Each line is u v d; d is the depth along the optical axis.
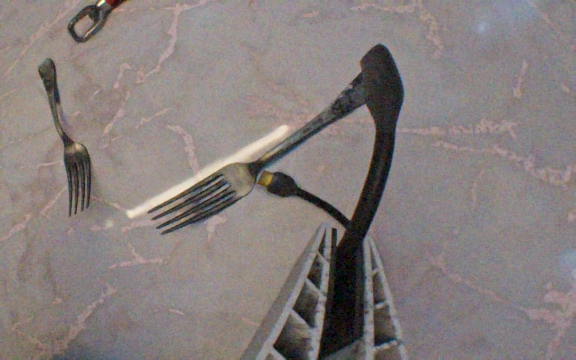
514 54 0.111
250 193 0.169
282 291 0.062
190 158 0.193
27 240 0.228
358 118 0.154
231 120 0.189
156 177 0.199
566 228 0.074
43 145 0.252
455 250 0.104
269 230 0.157
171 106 0.211
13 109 0.288
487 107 0.115
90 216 0.210
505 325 0.076
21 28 0.336
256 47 0.198
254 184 0.168
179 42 0.227
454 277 0.100
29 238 0.227
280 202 0.160
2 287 0.224
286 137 0.171
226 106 0.194
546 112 0.094
